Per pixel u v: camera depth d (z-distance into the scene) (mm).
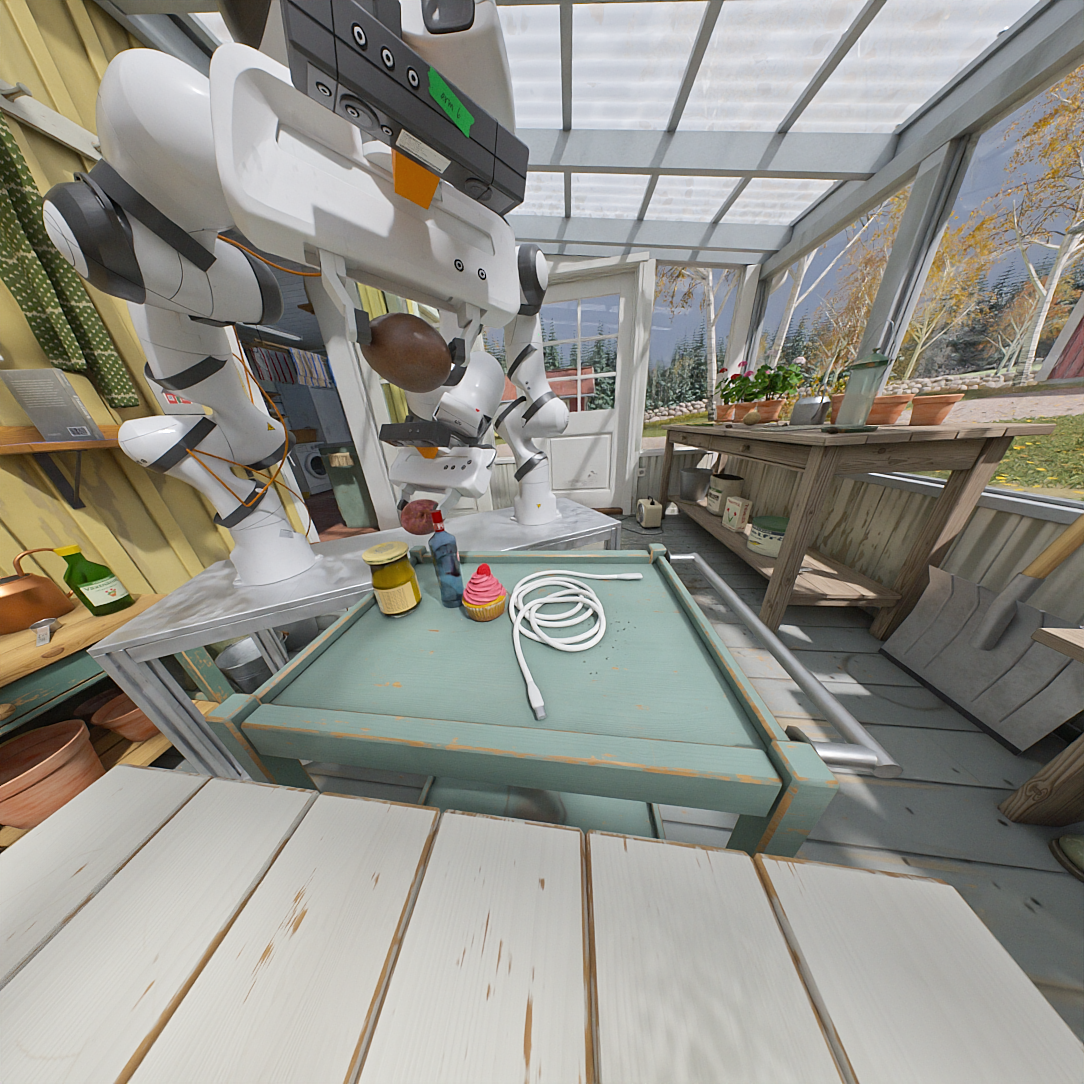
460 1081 100
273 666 947
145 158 288
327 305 1925
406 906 138
